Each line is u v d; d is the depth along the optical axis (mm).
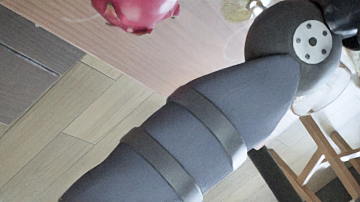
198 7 677
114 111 2059
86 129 2069
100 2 516
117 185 416
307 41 437
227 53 772
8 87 1079
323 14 441
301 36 435
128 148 429
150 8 514
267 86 430
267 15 451
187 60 746
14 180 2118
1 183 2097
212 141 424
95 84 1899
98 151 2212
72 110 1951
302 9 441
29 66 1061
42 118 1915
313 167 2620
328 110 2812
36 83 1103
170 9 539
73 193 423
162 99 2131
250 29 464
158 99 2120
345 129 3081
